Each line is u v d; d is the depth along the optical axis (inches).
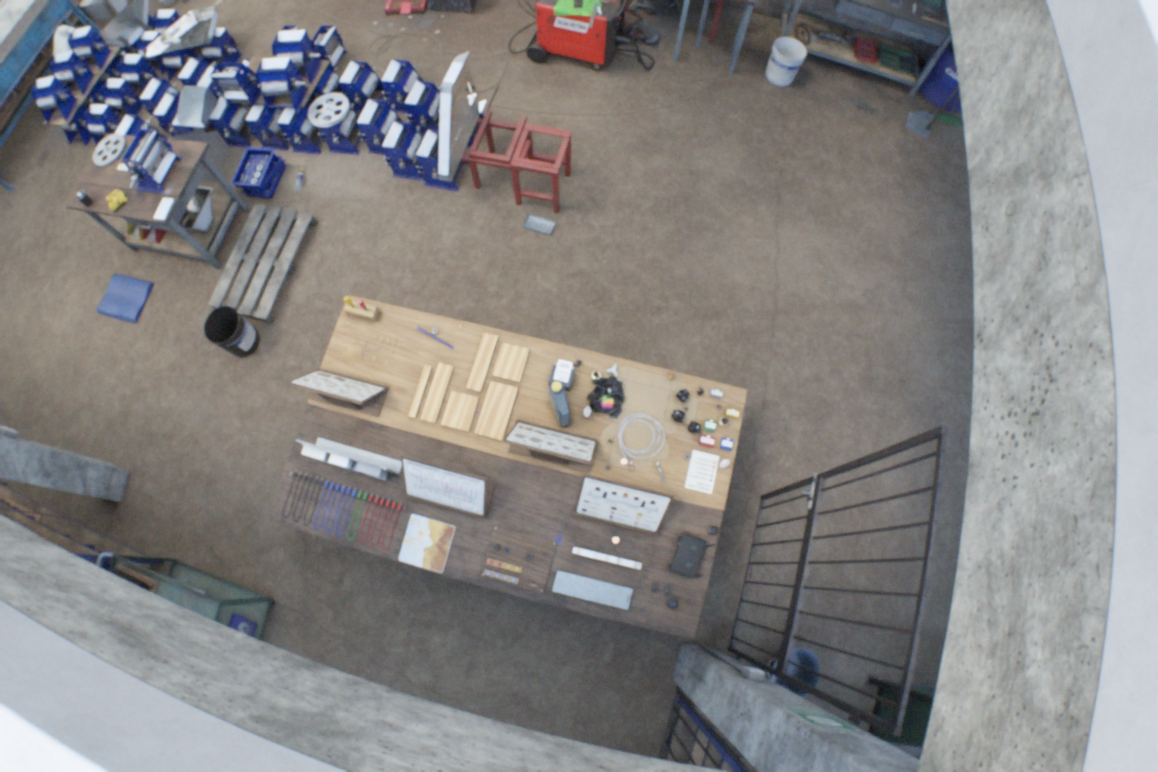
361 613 146.69
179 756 21.17
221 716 27.11
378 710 37.20
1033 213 43.85
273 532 152.32
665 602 118.49
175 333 168.75
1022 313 43.88
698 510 123.63
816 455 157.45
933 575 147.61
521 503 124.31
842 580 148.02
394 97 184.30
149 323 169.87
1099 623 27.99
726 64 196.21
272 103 174.68
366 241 176.24
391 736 33.07
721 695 99.65
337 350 133.87
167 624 38.60
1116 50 32.99
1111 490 30.05
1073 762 25.93
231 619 140.23
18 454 113.69
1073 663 29.02
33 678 21.44
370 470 117.97
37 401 162.91
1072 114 38.77
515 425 125.80
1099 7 34.71
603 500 117.95
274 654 41.83
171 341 168.02
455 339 134.35
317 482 125.52
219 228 178.91
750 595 147.53
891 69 187.73
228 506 154.16
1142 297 29.96
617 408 127.65
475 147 165.90
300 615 146.29
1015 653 34.76
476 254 174.47
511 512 123.80
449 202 179.65
